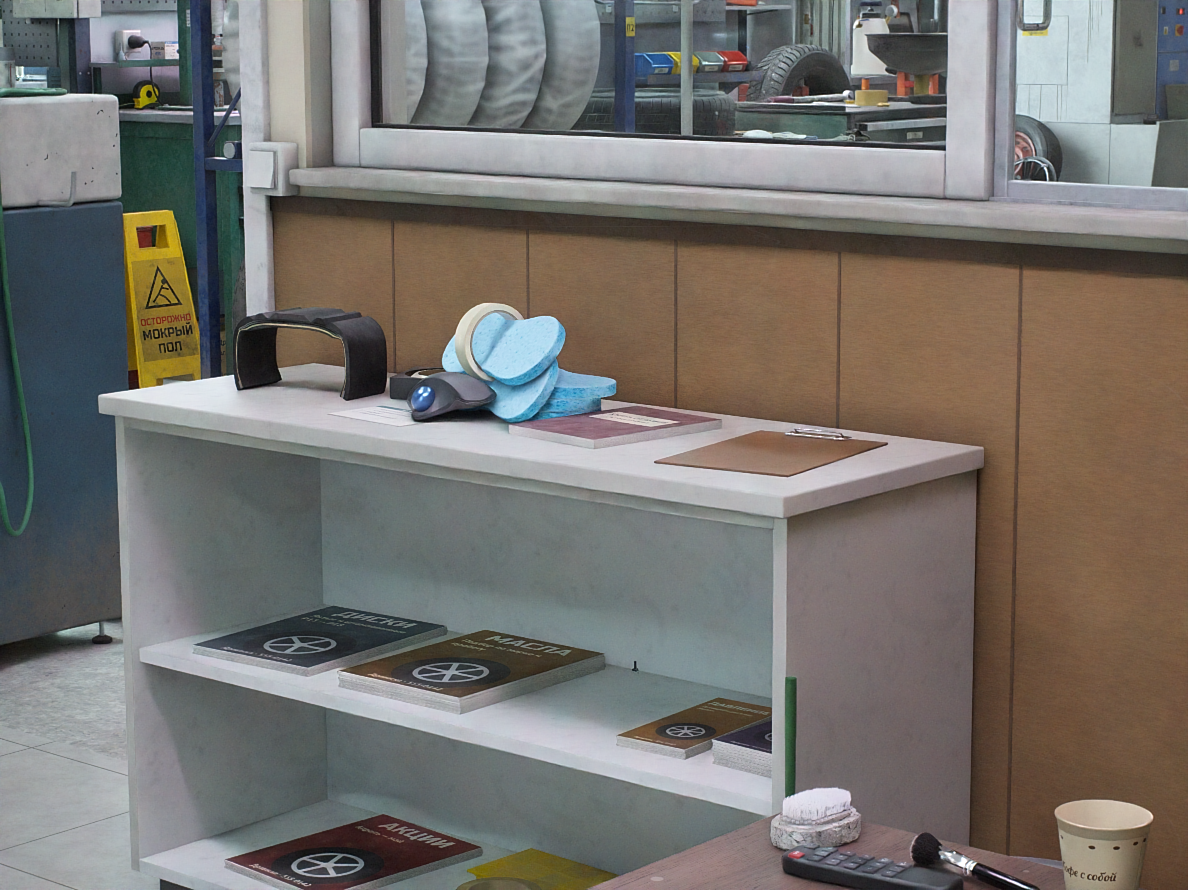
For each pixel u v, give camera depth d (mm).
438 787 3644
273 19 3692
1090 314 2897
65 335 4898
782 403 3192
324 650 3431
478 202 3480
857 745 2886
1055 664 2985
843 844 2455
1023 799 3037
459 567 3561
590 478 2885
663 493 2819
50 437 4896
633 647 3373
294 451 3226
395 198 3580
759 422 3184
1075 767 2986
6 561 4849
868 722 2898
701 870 2384
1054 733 2998
